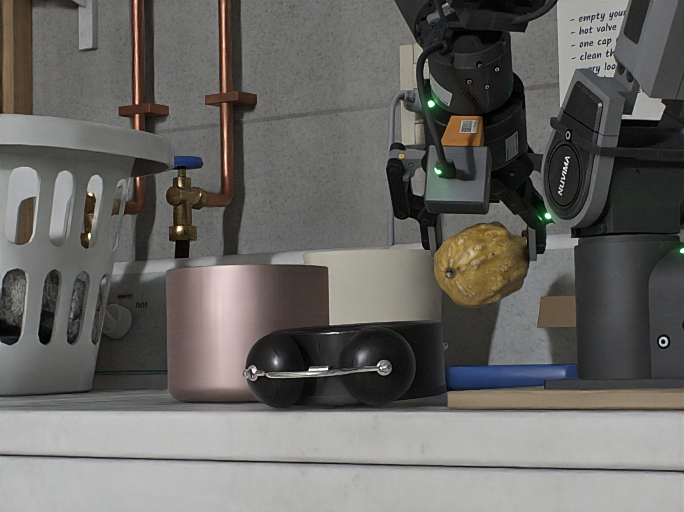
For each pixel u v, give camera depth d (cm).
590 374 94.0
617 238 93.4
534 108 179.6
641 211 93.9
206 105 205.1
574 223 94.0
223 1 199.7
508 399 91.5
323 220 194.6
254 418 97.7
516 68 181.0
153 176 209.5
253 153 200.8
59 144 139.3
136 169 164.0
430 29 115.9
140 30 207.5
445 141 112.2
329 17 195.2
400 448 92.0
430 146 111.5
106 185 151.0
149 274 177.6
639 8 90.7
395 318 138.6
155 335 173.8
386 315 138.5
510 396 91.4
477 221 183.1
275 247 198.4
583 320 94.6
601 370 93.3
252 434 97.7
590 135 92.0
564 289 148.6
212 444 99.4
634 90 92.1
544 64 179.1
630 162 93.1
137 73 207.0
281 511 96.9
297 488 96.3
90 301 151.6
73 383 151.1
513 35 181.4
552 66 178.6
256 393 100.0
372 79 191.5
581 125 92.9
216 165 203.9
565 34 177.7
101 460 104.9
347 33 193.7
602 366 93.3
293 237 197.0
